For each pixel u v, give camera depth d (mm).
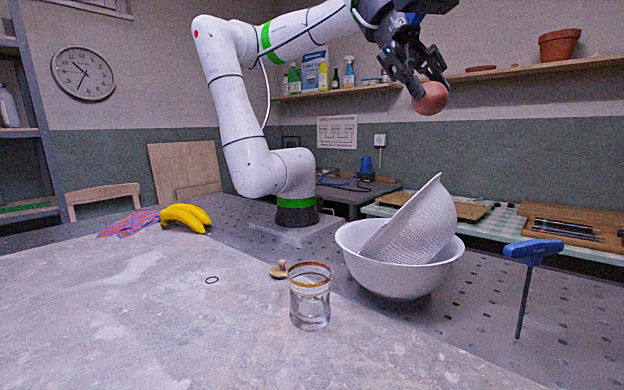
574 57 1416
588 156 1452
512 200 1705
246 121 765
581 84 1418
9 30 1435
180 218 922
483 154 1758
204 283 636
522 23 1519
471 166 1815
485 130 1726
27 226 1597
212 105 2305
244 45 828
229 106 761
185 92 2131
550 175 1566
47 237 944
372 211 1615
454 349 434
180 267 712
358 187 2024
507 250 406
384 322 496
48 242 900
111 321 517
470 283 620
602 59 1210
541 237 1162
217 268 702
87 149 1746
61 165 1666
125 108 1861
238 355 432
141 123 1944
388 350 435
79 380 396
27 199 1565
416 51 513
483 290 587
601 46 1349
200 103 2229
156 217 1083
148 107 1961
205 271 689
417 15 482
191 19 2085
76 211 1751
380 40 524
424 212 469
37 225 1628
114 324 508
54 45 1569
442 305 542
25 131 1282
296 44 806
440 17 1767
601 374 387
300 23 769
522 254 405
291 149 901
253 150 758
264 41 845
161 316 527
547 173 1573
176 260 750
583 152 1461
